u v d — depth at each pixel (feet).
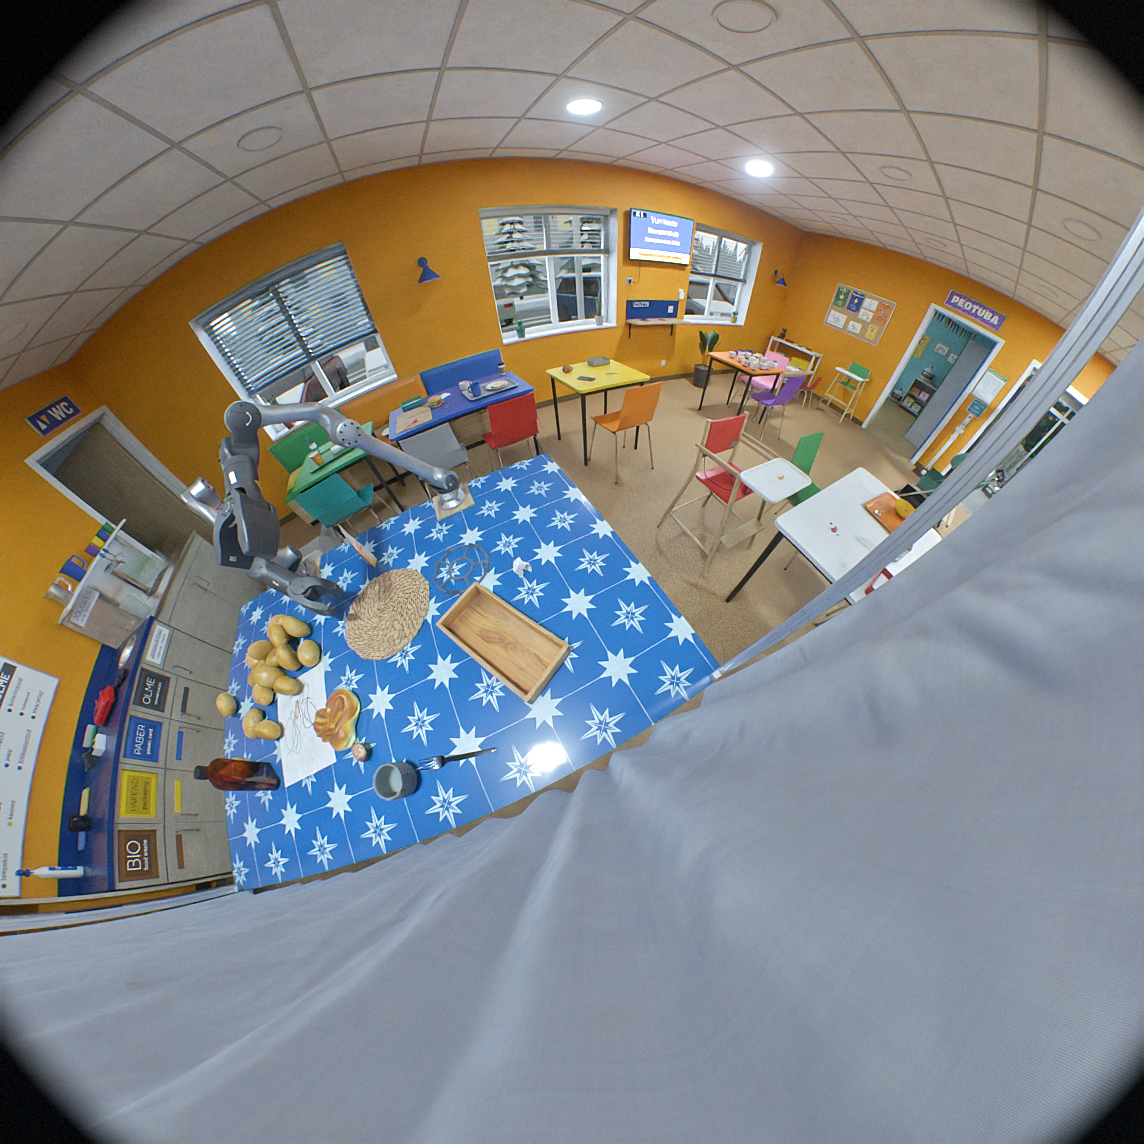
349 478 7.259
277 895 0.746
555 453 8.562
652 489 7.437
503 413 5.453
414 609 2.281
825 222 4.944
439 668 2.013
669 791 0.447
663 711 1.805
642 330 9.558
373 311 5.135
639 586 2.343
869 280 6.197
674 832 0.303
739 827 0.216
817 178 2.488
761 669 1.148
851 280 6.840
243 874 0.936
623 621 2.180
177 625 2.944
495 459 8.582
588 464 8.149
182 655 2.889
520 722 1.800
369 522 7.379
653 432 9.162
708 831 0.245
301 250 2.904
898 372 7.596
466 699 1.886
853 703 0.299
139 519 3.558
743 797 0.276
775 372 7.534
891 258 4.804
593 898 0.244
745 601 5.506
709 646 5.039
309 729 1.699
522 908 0.327
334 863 1.178
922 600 0.400
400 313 5.580
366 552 2.461
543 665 1.981
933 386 11.234
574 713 1.826
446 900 0.347
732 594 5.236
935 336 9.320
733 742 0.598
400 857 1.096
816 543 3.255
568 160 3.682
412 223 3.811
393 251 4.168
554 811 1.083
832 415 11.061
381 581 2.460
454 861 0.792
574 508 2.872
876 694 0.264
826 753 0.280
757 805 0.238
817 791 0.200
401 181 2.815
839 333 8.977
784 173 2.822
